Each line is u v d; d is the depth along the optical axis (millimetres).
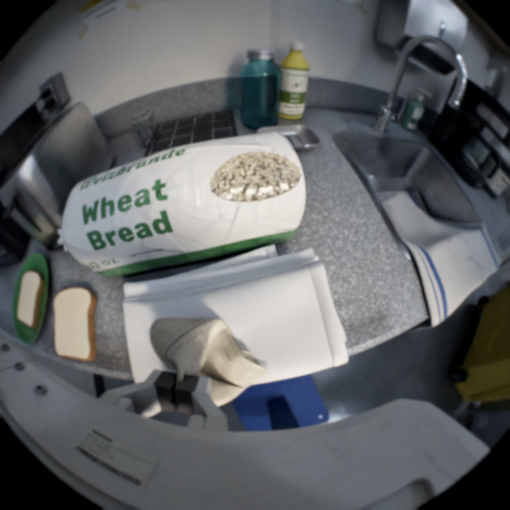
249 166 168
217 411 54
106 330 195
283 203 179
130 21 172
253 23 272
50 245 224
